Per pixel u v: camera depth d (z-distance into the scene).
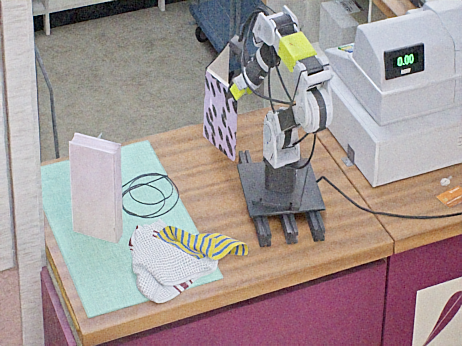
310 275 3.114
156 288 3.009
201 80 5.762
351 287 3.218
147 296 2.984
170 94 5.662
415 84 3.331
